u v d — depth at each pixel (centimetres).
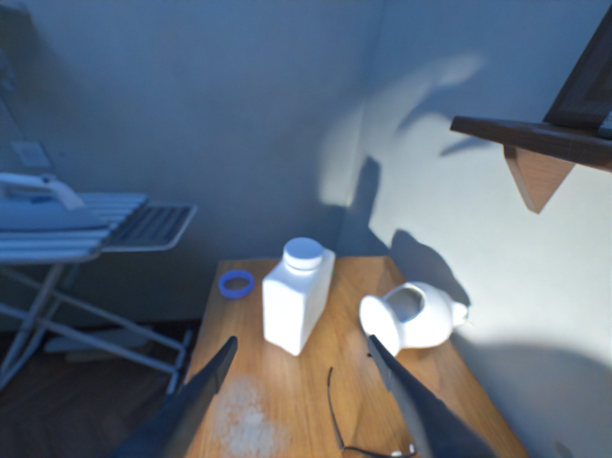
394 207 64.5
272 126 83.7
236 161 88.9
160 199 93.1
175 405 8.4
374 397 32.8
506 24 33.5
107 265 107.3
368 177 81.3
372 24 71.2
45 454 86.4
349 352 38.2
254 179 94.0
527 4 30.7
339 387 33.5
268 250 115.8
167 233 68.2
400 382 9.7
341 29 70.9
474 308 39.4
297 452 27.1
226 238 108.2
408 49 57.1
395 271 56.9
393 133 64.6
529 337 31.0
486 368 37.3
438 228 47.7
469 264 40.3
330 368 35.1
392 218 65.6
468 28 39.9
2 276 102.6
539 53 29.4
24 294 109.8
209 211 99.1
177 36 66.5
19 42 62.5
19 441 88.7
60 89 69.4
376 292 50.3
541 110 29.3
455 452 6.7
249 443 27.4
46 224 60.4
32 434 90.8
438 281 47.8
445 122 45.4
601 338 24.2
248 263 54.8
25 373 108.3
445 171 45.6
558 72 27.5
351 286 51.2
